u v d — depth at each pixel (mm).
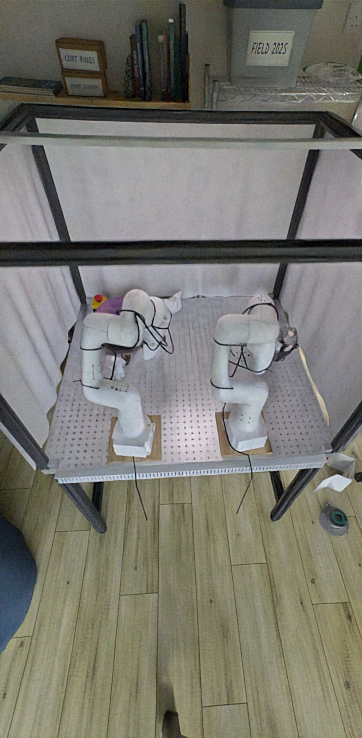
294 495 1517
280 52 1455
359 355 1020
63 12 1577
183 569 1657
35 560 1664
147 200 1321
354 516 1853
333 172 1121
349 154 1034
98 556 1683
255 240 526
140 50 1523
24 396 992
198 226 1428
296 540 1761
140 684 1383
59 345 1344
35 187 1184
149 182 1273
